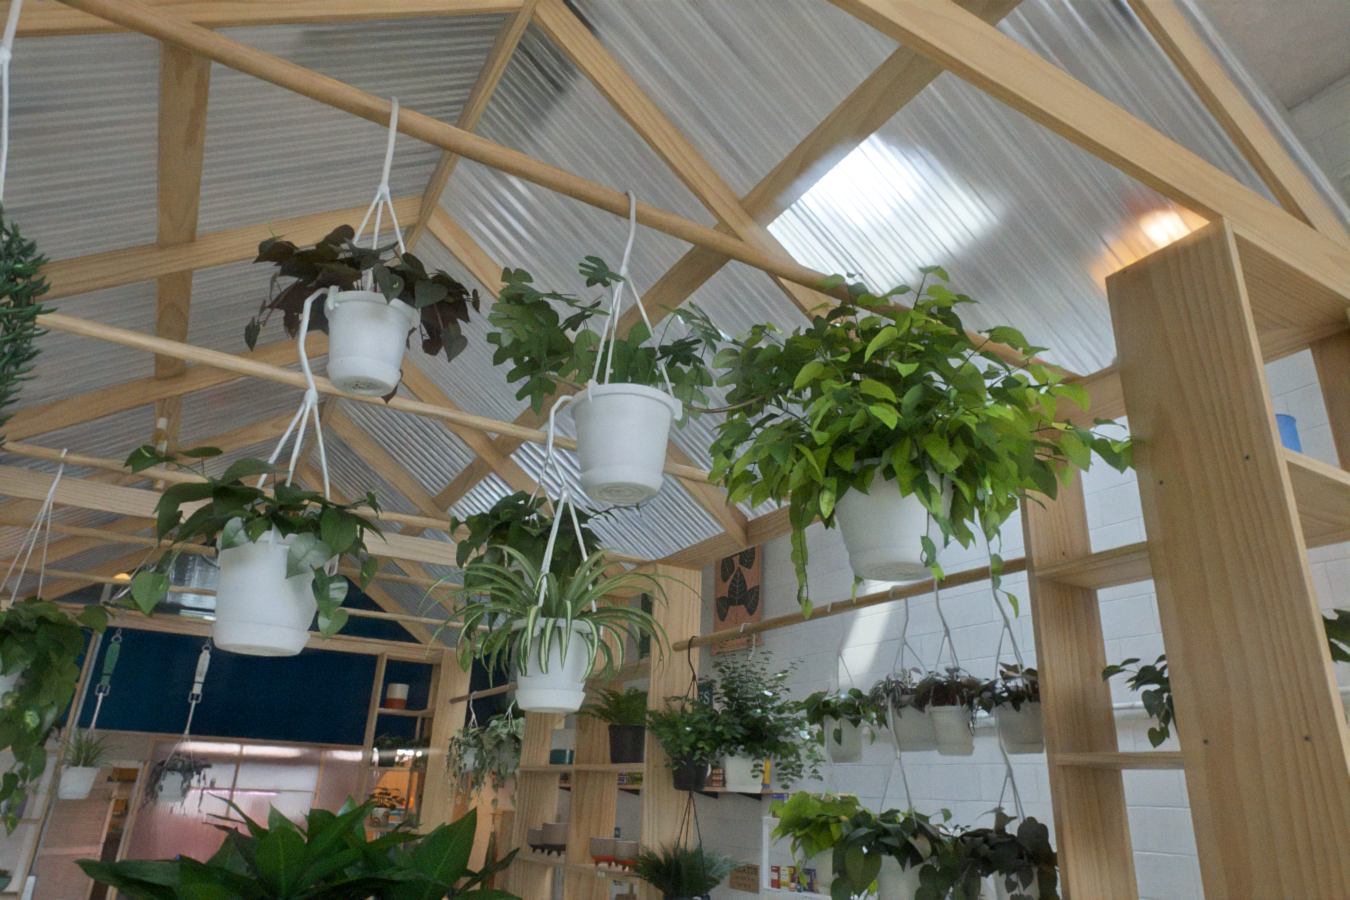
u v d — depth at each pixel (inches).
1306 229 53.57
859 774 234.57
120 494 112.11
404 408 77.32
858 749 86.08
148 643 414.59
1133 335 51.18
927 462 50.98
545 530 76.07
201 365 121.07
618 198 49.48
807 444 50.95
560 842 135.34
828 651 256.96
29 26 53.77
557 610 39.77
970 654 210.59
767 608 288.96
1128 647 175.86
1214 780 41.93
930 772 213.39
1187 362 47.86
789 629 275.91
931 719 78.68
